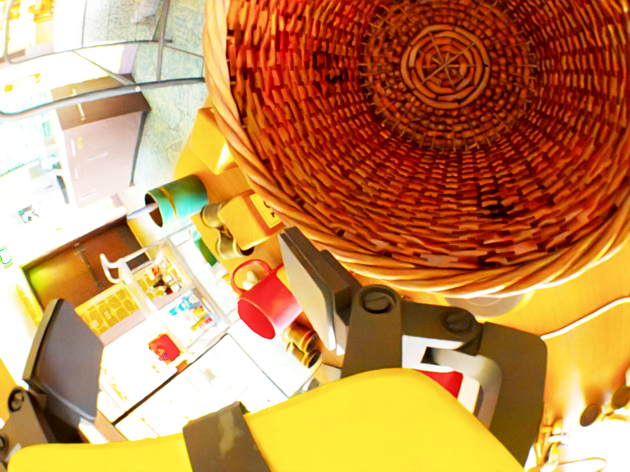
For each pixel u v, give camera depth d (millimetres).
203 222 414
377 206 163
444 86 170
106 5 1080
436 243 135
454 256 125
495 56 135
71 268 3292
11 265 2200
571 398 185
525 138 134
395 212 160
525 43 116
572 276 71
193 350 1590
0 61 830
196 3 1294
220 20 122
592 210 73
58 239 3059
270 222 297
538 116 124
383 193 170
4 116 348
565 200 89
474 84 156
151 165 2585
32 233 2803
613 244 56
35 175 1951
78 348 66
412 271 122
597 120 71
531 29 102
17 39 2155
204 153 285
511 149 142
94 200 2707
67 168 1891
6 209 1623
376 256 134
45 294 2846
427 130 192
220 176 405
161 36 604
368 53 190
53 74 1416
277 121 171
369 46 187
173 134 2062
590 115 76
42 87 1420
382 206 162
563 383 193
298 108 175
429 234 142
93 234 3696
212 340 1482
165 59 1710
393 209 161
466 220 135
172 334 1351
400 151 197
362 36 183
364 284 328
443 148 192
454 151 186
